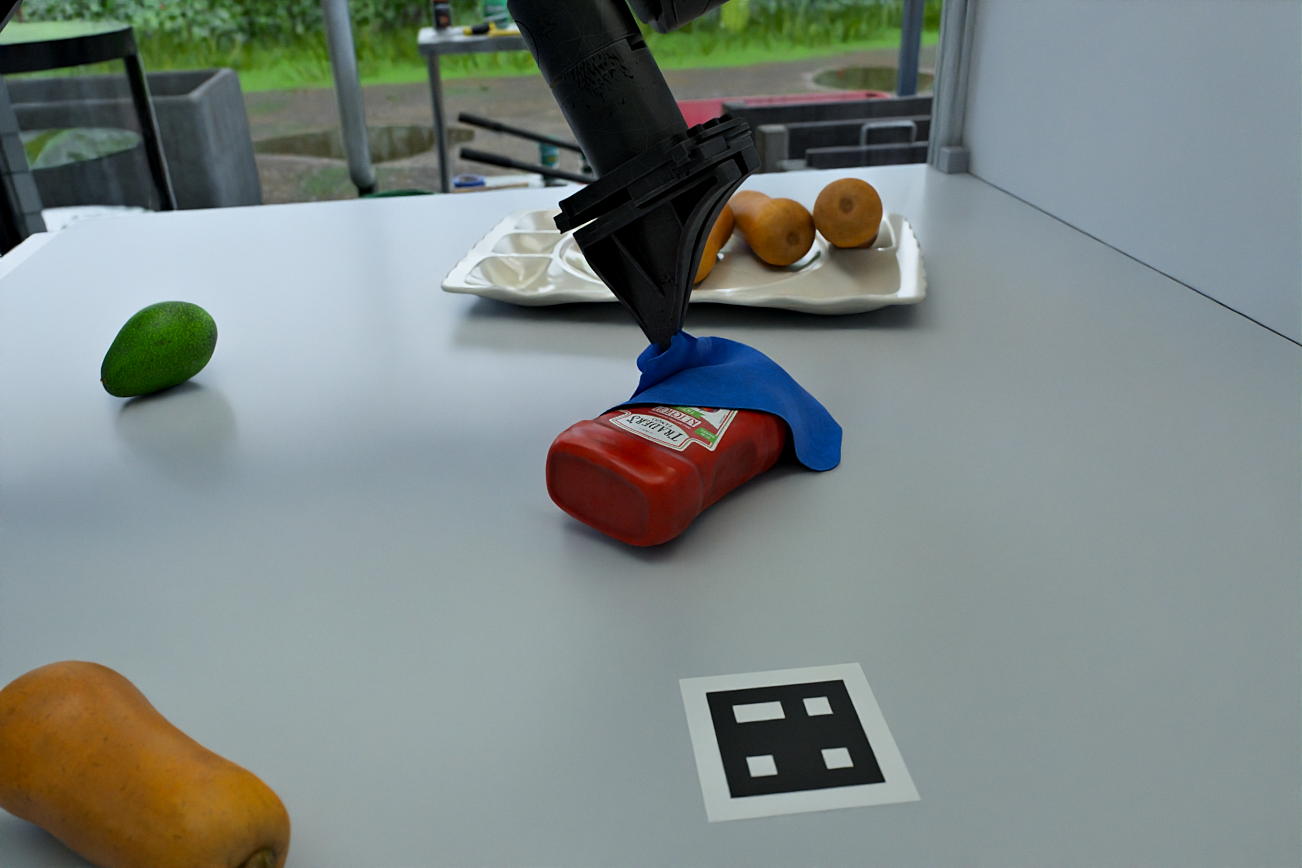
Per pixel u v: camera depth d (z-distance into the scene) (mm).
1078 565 525
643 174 531
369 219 1159
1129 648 466
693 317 856
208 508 600
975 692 443
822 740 420
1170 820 379
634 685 453
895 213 1121
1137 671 452
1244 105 803
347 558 549
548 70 545
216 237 1111
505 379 753
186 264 1027
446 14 3437
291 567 543
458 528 573
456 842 379
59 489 625
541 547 553
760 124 2778
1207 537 544
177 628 499
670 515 525
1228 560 525
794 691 446
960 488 596
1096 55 990
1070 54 1034
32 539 575
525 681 458
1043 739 417
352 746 425
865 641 476
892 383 728
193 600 519
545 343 813
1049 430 658
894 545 546
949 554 537
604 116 538
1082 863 364
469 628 493
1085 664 457
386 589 523
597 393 727
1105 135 988
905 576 520
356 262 1017
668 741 422
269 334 848
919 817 384
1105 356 760
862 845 373
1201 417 668
